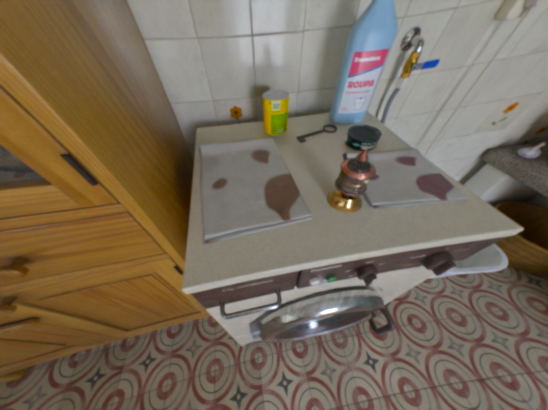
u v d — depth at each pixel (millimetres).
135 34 483
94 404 883
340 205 406
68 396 905
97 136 282
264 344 972
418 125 914
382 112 827
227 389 882
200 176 490
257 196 434
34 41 228
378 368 917
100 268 466
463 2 628
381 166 492
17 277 380
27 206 312
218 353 957
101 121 297
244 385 887
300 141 577
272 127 593
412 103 826
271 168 497
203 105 674
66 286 494
